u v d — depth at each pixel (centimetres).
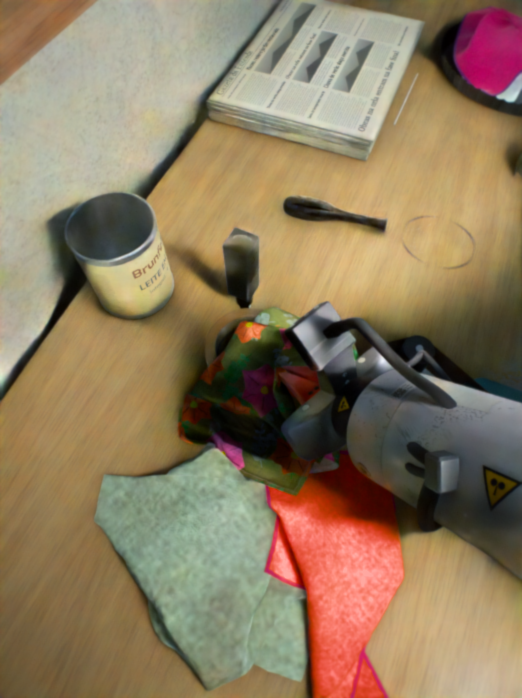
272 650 40.6
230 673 38.0
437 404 24.8
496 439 21.0
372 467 27.7
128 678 40.6
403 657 41.2
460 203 67.5
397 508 47.5
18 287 54.6
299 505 44.4
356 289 60.3
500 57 74.4
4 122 44.5
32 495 48.2
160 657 41.4
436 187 69.1
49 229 56.1
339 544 43.2
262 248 63.6
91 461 49.9
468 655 41.2
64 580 44.4
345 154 72.2
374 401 28.2
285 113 71.2
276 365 44.7
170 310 59.0
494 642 41.7
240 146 73.5
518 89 76.6
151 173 73.6
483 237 64.5
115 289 52.3
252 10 86.1
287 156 72.3
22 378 54.6
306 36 81.6
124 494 47.8
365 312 58.7
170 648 41.7
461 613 42.9
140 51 60.0
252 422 51.5
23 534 46.4
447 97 79.5
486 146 73.5
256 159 72.0
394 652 41.4
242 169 71.0
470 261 62.5
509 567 20.4
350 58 78.3
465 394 24.8
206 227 65.5
